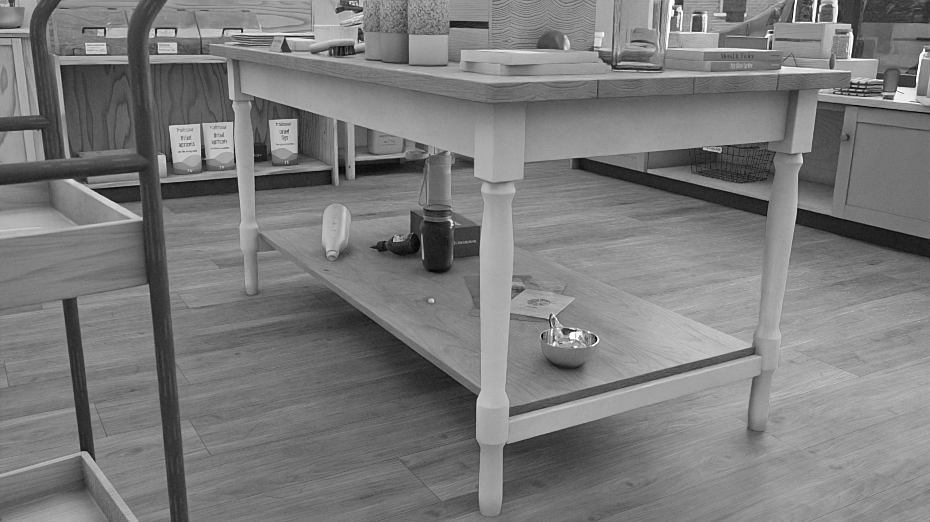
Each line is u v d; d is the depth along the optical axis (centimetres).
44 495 133.4
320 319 255.9
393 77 154.2
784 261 179.1
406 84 150.2
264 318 256.1
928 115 319.7
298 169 444.9
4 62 365.9
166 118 453.1
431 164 273.9
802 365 226.9
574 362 169.4
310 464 173.7
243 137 262.6
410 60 165.3
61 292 90.7
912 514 159.1
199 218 378.6
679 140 157.8
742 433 189.2
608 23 550.4
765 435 188.5
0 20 362.3
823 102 360.7
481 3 171.9
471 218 385.7
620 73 151.6
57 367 219.0
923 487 168.3
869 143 342.6
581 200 426.7
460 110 147.0
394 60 171.7
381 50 173.9
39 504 131.7
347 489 164.8
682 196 439.7
